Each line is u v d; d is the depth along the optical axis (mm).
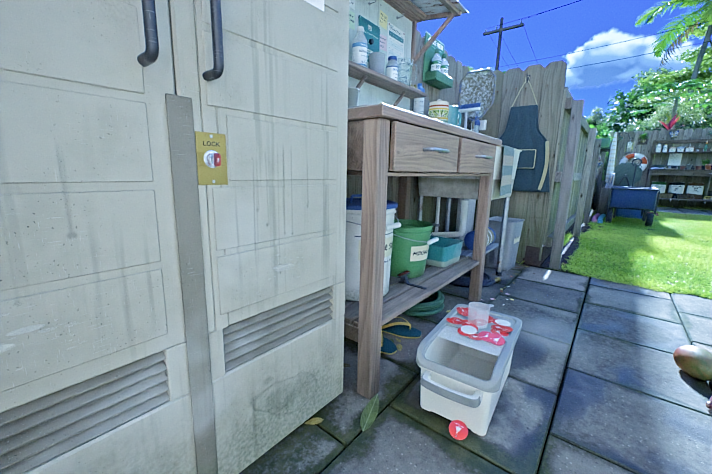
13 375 398
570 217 3519
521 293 1916
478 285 1742
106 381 482
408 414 946
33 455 437
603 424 919
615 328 1499
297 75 671
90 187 434
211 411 617
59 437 450
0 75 359
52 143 397
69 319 434
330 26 724
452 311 1174
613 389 1071
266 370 719
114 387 495
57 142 401
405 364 1186
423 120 976
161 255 516
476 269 1737
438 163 1106
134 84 454
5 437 405
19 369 402
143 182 482
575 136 2228
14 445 414
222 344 623
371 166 871
